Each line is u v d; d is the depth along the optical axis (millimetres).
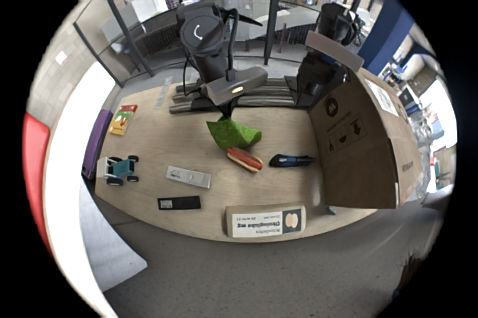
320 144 405
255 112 486
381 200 125
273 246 294
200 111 495
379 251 78
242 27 1488
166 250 208
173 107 478
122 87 1938
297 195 376
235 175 406
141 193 382
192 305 63
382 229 147
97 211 68
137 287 54
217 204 375
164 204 353
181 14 106
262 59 1920
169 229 340
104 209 271
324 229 323
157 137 462
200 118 483
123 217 300
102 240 57
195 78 572
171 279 110
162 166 419
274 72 1776
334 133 319
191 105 462
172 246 239
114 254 65
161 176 406
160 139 458
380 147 146
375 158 161
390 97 168
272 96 515
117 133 460
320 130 400
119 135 479
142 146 450
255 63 1868
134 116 513
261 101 466
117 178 348
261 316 50
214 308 65
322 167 390
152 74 1866
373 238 139
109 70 1333
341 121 280
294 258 206
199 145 444
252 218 296
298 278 126
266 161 419
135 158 396
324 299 50
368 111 173
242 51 2040
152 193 384
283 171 405
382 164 139
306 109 491
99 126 471
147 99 548
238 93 162
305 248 246
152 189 389
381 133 141
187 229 343
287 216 293
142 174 408
